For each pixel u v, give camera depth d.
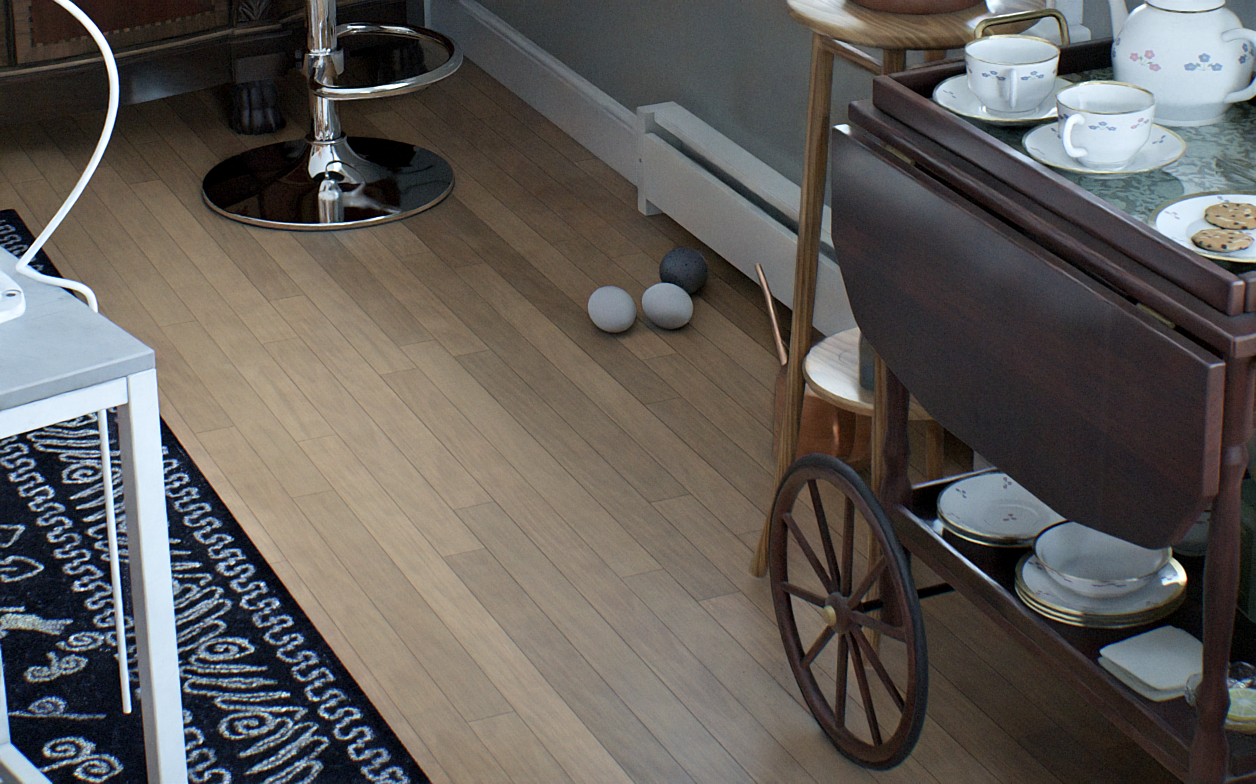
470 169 4.877
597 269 4.458
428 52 5.466
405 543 3.630
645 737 3.188
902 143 2.890
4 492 3.767
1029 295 2.663
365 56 5.451
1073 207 2.642
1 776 2.784
